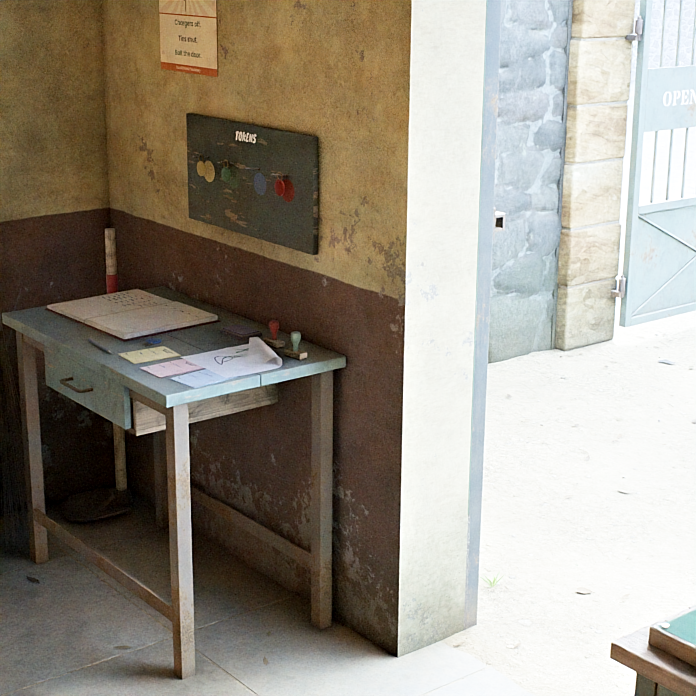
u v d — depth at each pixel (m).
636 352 6.134
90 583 3.875
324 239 3.426
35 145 4.098
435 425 3.373
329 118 3.324
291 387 3.660
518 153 5.730
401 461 3.333
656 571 3.995
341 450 3.526
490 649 3.525
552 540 4.193
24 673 3.393
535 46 5.625
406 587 3.445
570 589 3.872
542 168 5.852
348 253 3.358
